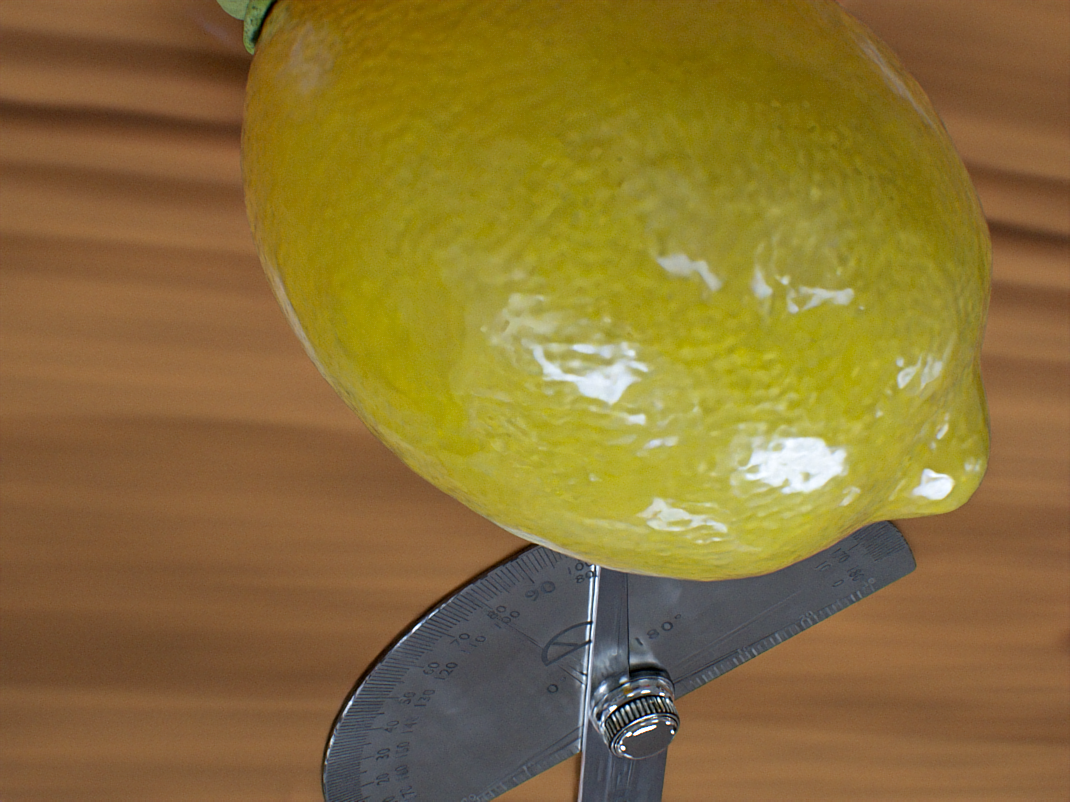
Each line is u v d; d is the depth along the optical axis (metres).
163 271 0.318
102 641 0.365
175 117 0.301
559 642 0.400
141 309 0.321
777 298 0.256
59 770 0.383
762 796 0.457
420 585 0.380
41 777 0.382
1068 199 0.366
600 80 0.256
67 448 0.334
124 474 0.341
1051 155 0.358
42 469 0.335
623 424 0.259
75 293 0.315
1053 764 0.484
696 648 0.414
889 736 0.457
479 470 0.269
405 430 0.271
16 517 0.340
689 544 0.269
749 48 0.261
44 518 0.342
